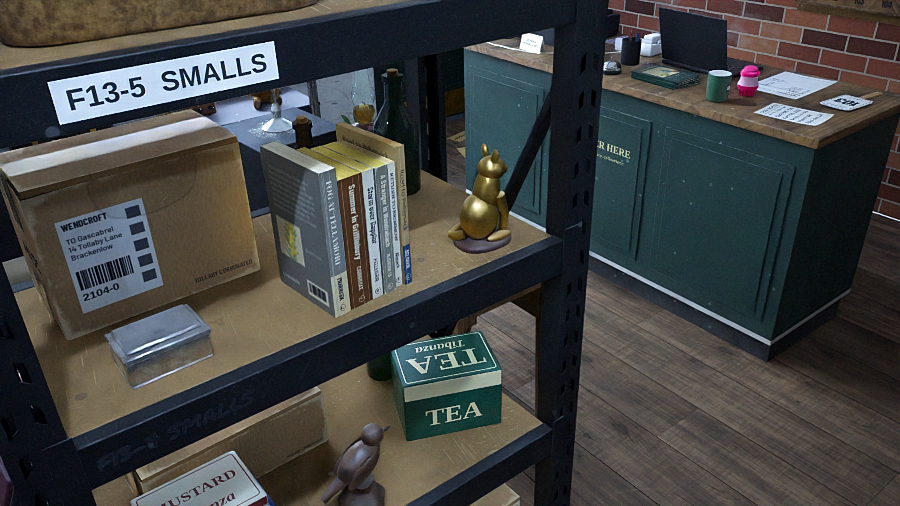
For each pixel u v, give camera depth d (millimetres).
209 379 833
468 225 1061
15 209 867
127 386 826
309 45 728
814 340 2933
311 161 870
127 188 883
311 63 736
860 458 2380
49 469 726
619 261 3234
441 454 1232
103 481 771
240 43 685
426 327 983
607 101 2997
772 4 3967
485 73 3546
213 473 1033
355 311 945
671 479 2323
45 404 700
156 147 916
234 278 1023
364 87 4774
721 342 2937
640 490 2288
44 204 830
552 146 1050
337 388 1387
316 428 1241
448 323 1007
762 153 2518
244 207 992
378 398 1359
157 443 794
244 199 987
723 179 2663
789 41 3957
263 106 4115
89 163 875
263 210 1210
